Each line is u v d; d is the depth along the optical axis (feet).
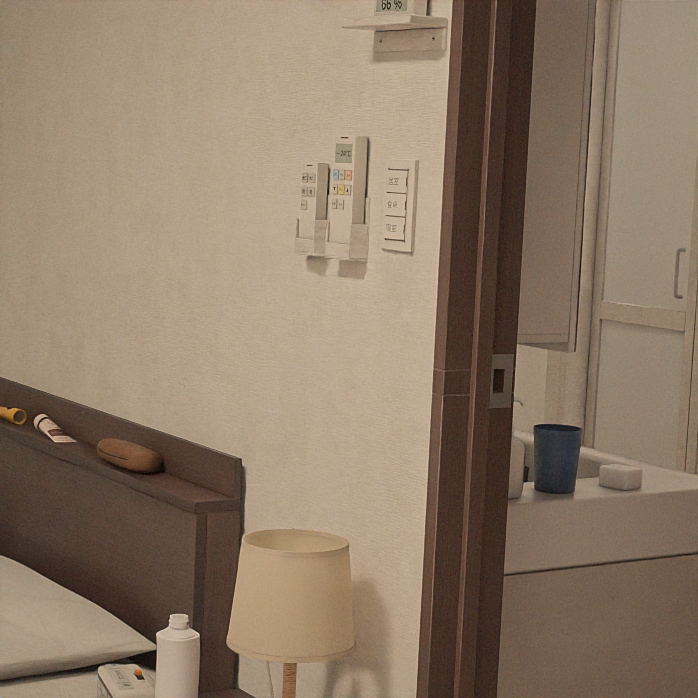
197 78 9.254
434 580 7.538
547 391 16.184
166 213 9.575
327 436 8.262
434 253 7.526
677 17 15.062
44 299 10.961
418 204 7.616
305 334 8.407
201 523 8.768
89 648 8.866
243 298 8.894
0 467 10.857
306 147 8.368
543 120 7.851
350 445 8.099
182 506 8.842
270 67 8.631
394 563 7.820
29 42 11.080
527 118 7.524
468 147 7.375
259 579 7.541
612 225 15.798
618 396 15.775
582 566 8.302
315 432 8.349
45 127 10.899
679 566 8.615
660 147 15.266
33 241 11.086
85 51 10.395
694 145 14.921
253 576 7.563
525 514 8.054
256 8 8.733
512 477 8.073
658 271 15.316
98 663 8.983
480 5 7.325
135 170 9.878
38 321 11.045
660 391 15.323
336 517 8.210
